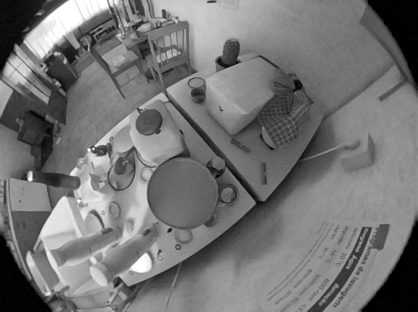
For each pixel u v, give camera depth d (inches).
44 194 33.63
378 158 3.74
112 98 57.93
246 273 7.30
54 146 48.23
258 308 3.34
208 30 32.05
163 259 11.24
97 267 3.62
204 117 16.53
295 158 15.27
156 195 9.21
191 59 54.59
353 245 2.43
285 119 10.80
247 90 10.89
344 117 13.27
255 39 23.69
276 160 15.11
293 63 20.87
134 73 63.84
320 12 6.75
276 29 17.21
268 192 13.94
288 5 10.19
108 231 9.80
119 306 5.30
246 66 12.09
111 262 4.74
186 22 27.10
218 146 15.46
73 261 3.82
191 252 11.73
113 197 13.11
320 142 16.96
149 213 12.89
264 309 3.03
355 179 5.51
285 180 18.65
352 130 9.38
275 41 20.05
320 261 3.61
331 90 16.78
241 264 8.87
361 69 7.72
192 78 18.54
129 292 9.23
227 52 13.58
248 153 15.28
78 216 12.27
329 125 17.69
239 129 14.21
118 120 53.54
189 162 10.05
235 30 25.46
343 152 7.52
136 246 7.46
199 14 27.66
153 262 10.99
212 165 9.76
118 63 41.15
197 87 18.10
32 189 24.74
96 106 56.61
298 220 8.75
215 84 10.95
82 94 60.69
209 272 10.32
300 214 9.20
